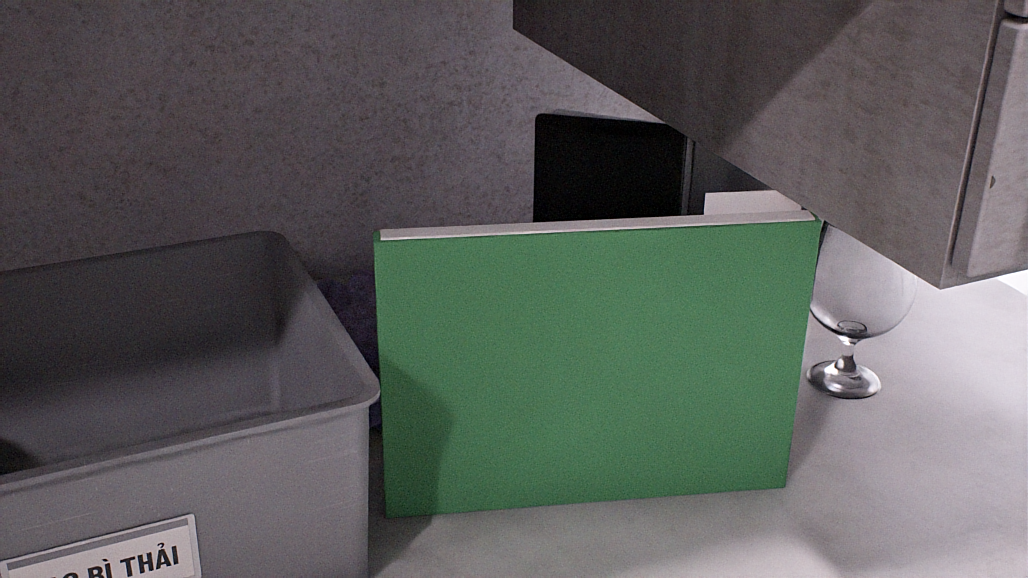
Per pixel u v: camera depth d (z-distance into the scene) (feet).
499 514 2.930
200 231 3.913
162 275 3.033
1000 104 2.024
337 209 4.086
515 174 4.327
